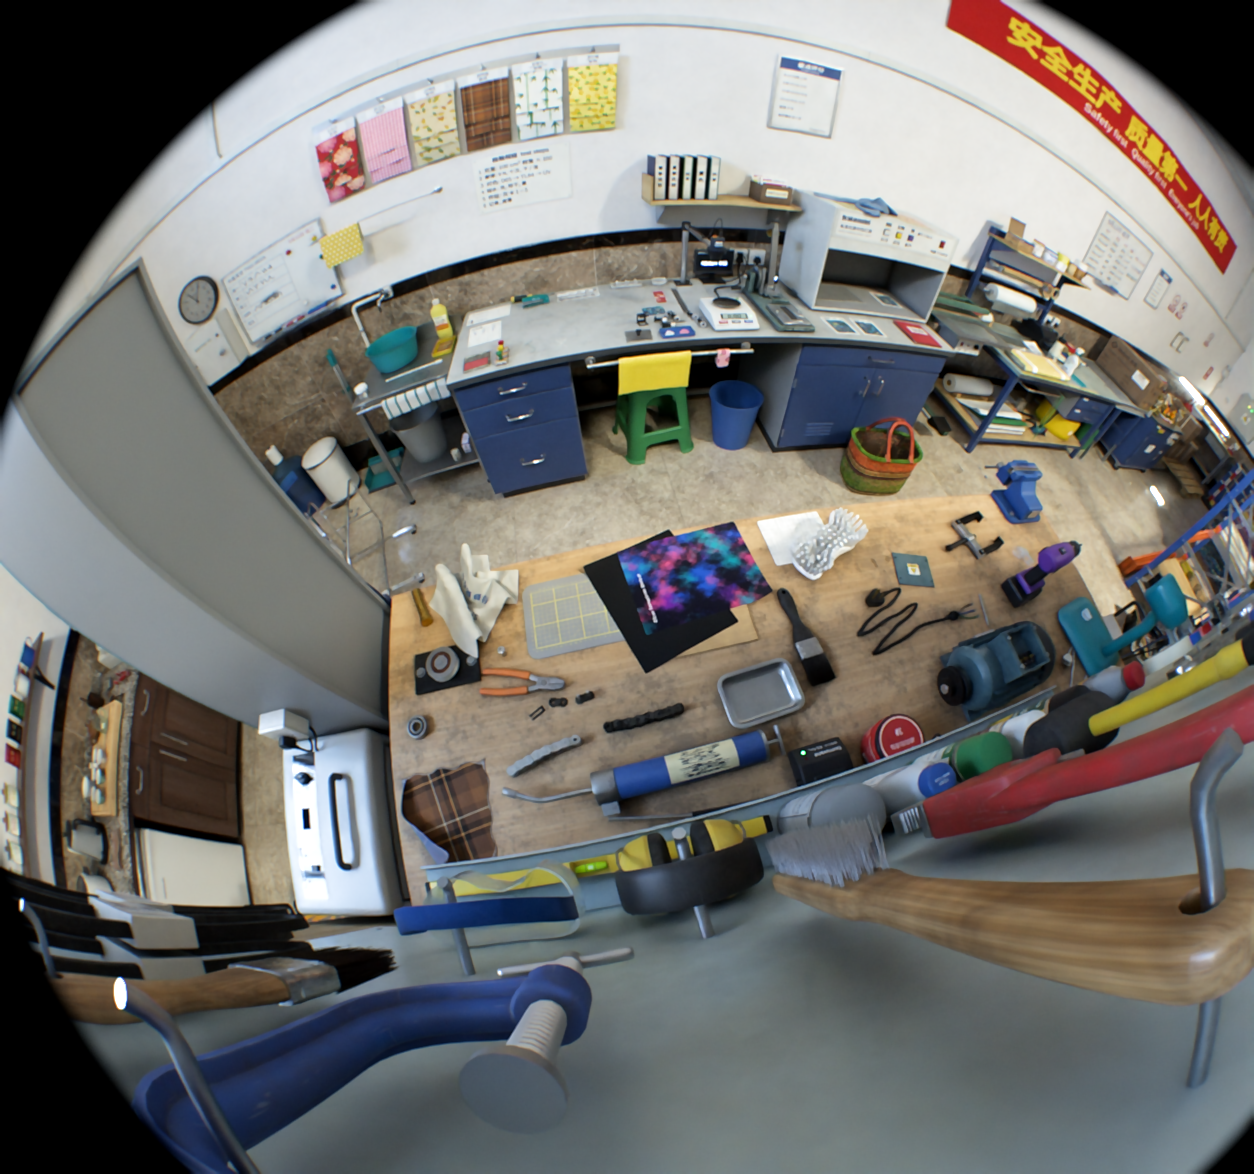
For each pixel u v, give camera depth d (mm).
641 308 1578
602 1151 57
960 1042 70
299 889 633
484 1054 55
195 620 345
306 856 667
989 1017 75
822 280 1832
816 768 752
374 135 540
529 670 845
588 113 836
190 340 750
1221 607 808
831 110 910
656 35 493
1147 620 748
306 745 768
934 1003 96
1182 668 258
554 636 874
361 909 647
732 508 2133
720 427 2164
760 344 1997
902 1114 52
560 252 1475
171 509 275
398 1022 79
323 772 751
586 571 932
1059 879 136
